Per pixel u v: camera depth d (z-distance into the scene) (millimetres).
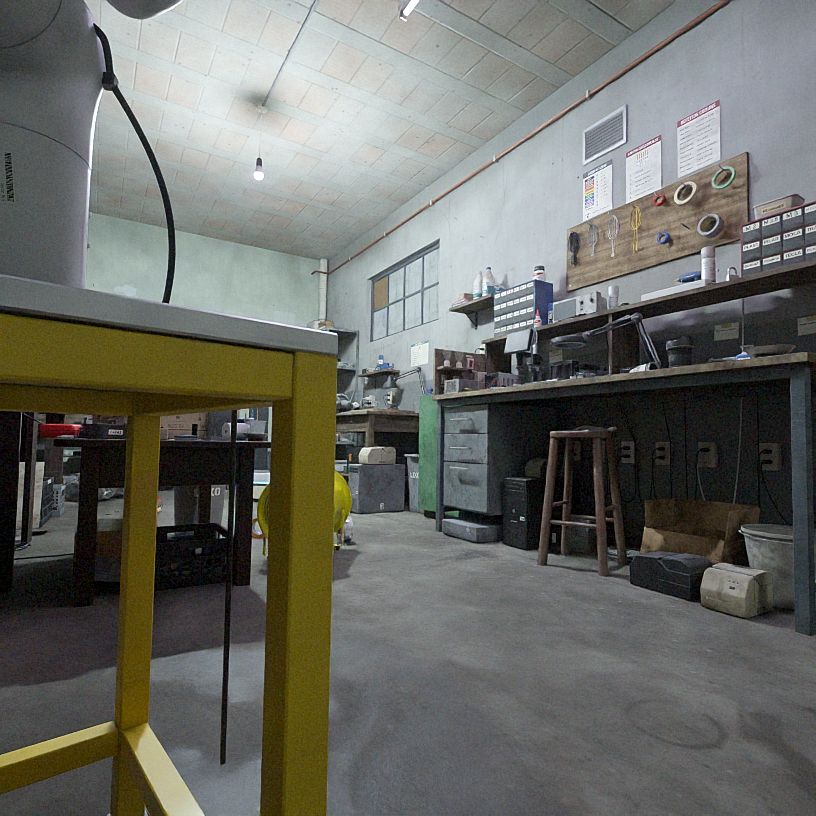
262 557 2404
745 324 2337
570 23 2843
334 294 6464
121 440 1681
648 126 2798
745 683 1211
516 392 2634
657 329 2705
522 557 2498
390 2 2726
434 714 1050
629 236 2854
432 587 1960
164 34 2970
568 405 3050
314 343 335
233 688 1145
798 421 1570
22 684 1146
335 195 4896
